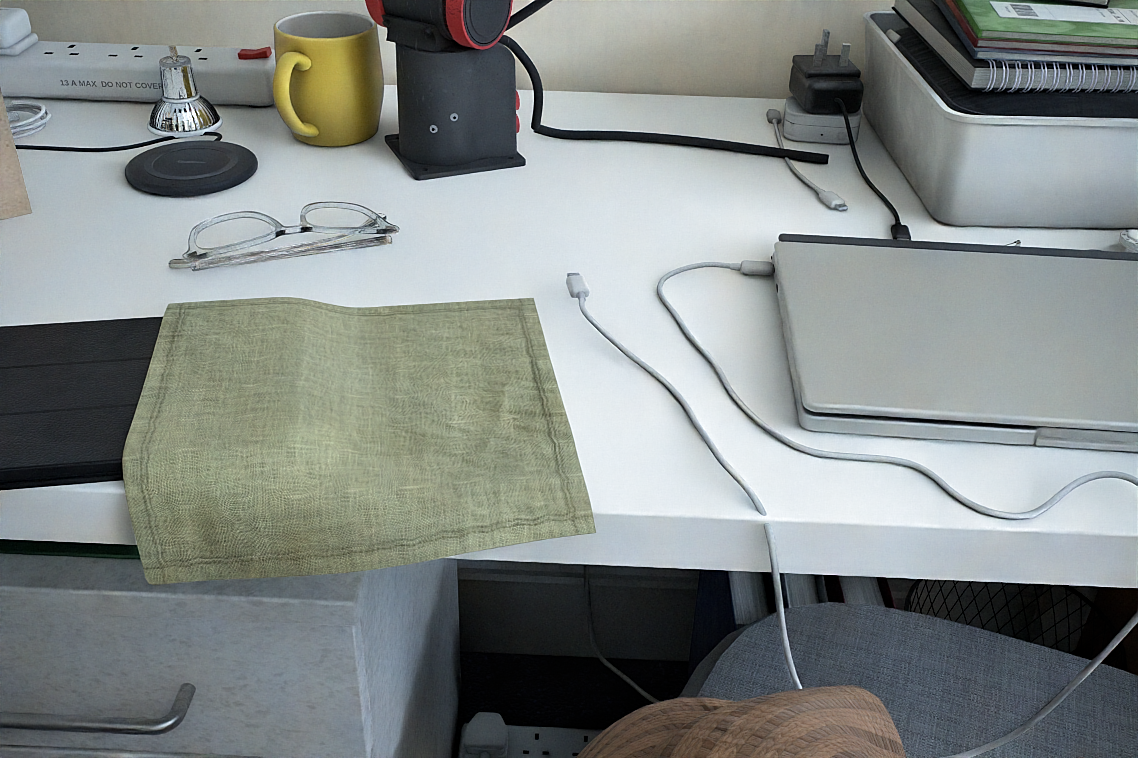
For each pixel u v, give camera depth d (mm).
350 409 581
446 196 823
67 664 712
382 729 803
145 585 674
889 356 612
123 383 582
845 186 856
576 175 862
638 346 651
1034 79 764
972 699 790
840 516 526
